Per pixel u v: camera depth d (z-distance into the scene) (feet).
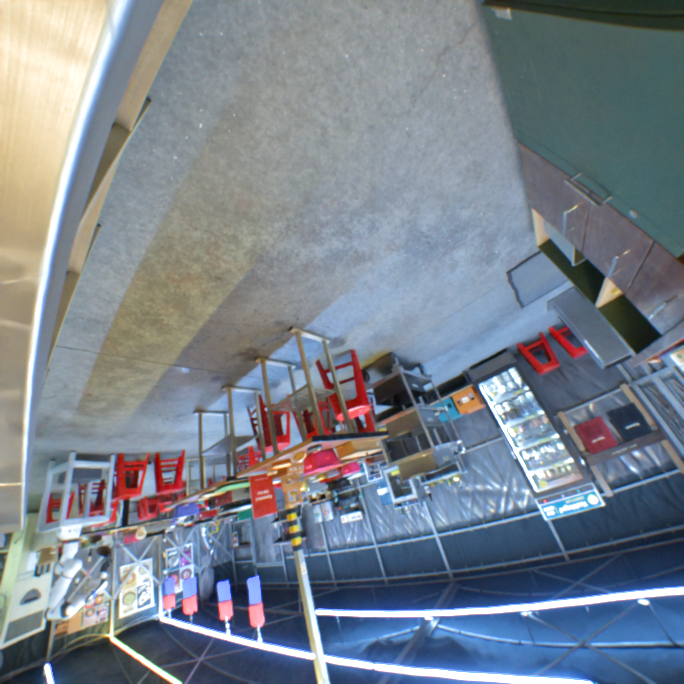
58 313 1.938
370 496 15.279
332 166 2.867
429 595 11.634
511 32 1.671
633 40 1.042
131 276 3.297
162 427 7.877
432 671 6.524
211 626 15.492
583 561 8.576
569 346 9.651
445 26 1.987
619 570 7.805
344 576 14.923
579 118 1.717
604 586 7.860
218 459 13.592
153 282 3.481
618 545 8.013
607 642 5.881
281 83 2.112
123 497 8.530
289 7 1.699
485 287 6.069
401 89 2.368
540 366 10.106
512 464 11.084
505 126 2.906
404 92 2.396
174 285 3.631
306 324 5.356
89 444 7.526
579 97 1.578
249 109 2.214
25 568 12.247
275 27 1.782
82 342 3.989
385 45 2.039
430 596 11.164
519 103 2.240
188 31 1.664
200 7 1.573
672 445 7.751
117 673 11.470
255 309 4.549
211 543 21.280
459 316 6.994
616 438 8.942
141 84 1.348
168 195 2.630
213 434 9.761
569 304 7.473
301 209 3.218
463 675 5.532
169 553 19.093
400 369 7.187
